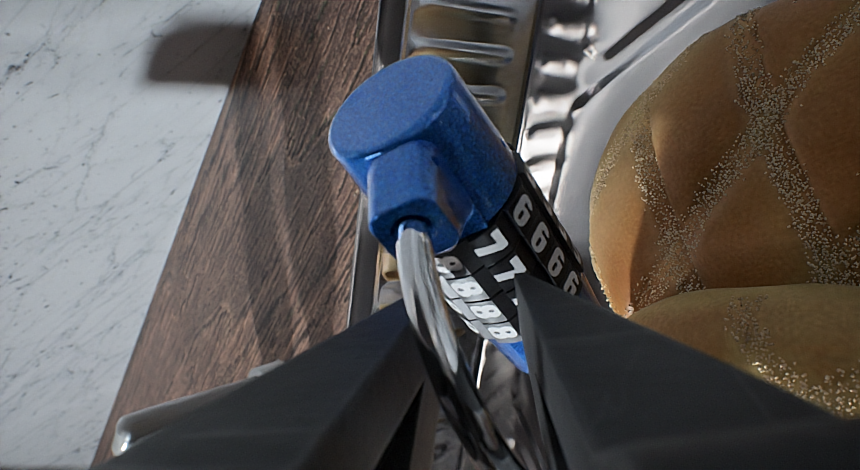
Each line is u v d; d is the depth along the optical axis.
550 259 0.112
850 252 0.138
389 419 0.077
